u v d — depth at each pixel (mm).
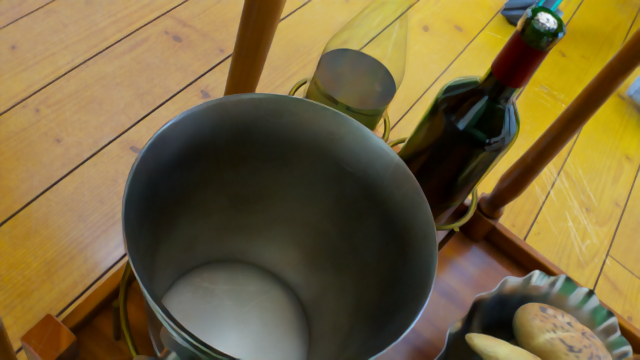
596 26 1450
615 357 556
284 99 417
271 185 478
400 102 1080
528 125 1149
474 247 653
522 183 577
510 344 520
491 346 514
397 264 412
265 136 436
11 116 839
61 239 759
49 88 885
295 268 536
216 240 523
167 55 989
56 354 432
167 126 375
